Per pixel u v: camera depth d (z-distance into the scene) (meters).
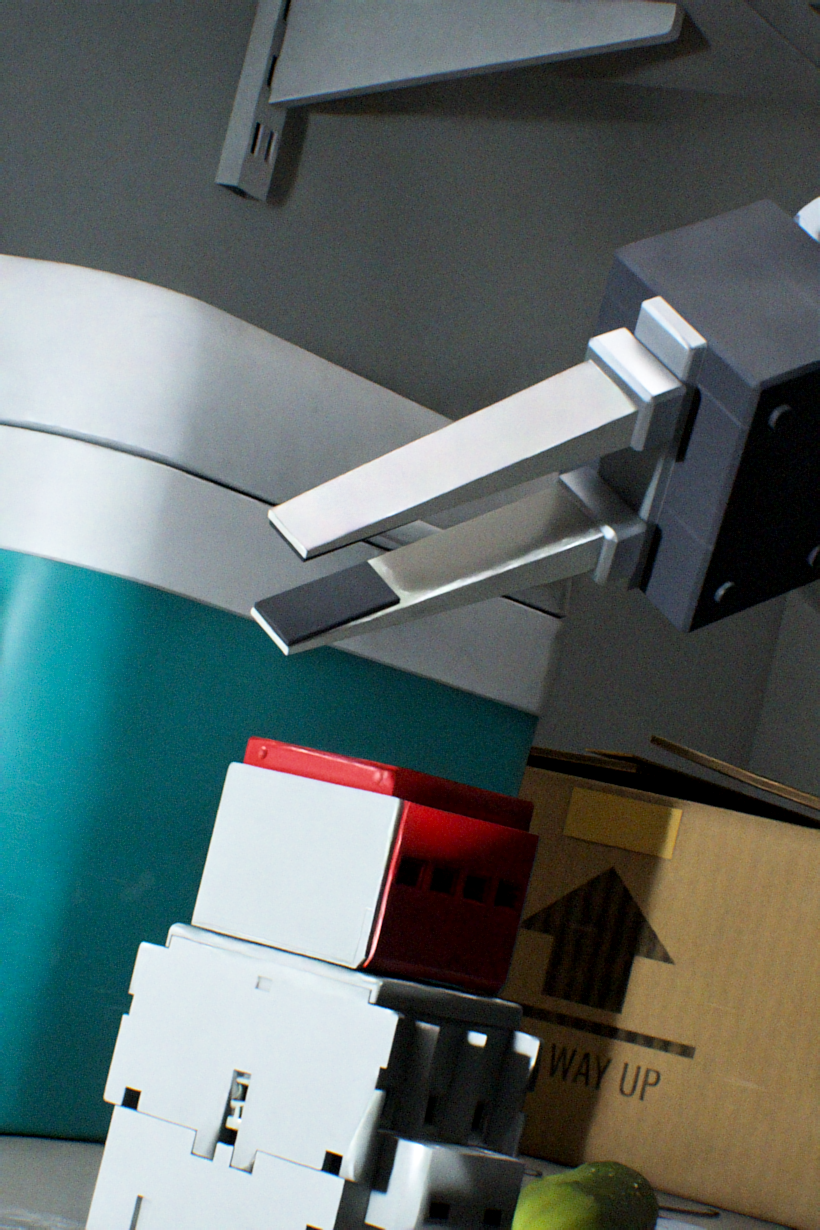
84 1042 1.000
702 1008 1.338
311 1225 0.637
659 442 0.804
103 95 1.475
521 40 1.515
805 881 1.328
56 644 0.969
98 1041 1.006
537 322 1.877
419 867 0.652
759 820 1.341
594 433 0.791
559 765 1.433
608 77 1.647
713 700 2.190
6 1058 0.973
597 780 1.503
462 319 1.799
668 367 0.801
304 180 1.634
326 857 0.654
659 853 1.356
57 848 0.975
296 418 1.035
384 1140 0.640
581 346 1.931
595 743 2.041
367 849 0.647
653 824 1.359
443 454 0.780
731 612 0.846
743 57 1.550
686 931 1.346
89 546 0.969
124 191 1.501
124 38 1.481
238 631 1.027
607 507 0.828
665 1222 1.189
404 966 0.651
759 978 1.330
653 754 2.120
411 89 1.710
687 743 2.164
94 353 0.974
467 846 0.660
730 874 1.342
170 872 1.021
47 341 0.977
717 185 2.056
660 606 0.843
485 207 1.800
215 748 1.029
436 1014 0.652
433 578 0.802
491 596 0.812
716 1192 1.323
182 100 1.529
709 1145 1.328
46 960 0.978
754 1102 1.323
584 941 1.364
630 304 0.814
